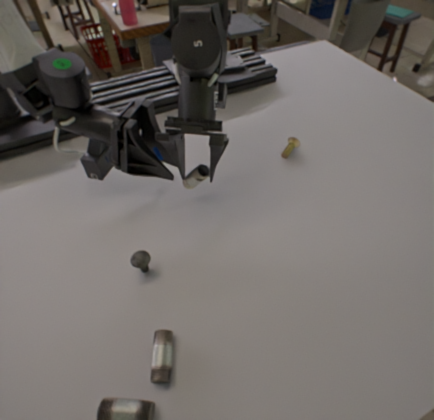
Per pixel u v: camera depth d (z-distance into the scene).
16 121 0.647
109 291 0.453
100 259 0.488
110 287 0.457
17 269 0.476
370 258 0.488
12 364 0.389
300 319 0.427
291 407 0.360
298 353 0.398
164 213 0.548
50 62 0.390
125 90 0.747
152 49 1.317
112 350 0.400
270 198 0.570
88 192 0.581
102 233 0.520
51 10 3.547
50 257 0.490
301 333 0.414
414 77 2.500
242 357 0.395
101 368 0.386
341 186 0.590
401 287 0.456
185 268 0.478
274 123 0.720
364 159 0.640
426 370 0.384
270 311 0.434
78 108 0.445
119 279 0.466
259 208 0.555
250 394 0.368
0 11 0.384
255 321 0.425
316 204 0.561
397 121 0.727
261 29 2.013
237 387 0.373
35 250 0.499
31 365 0.388
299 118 0.733
